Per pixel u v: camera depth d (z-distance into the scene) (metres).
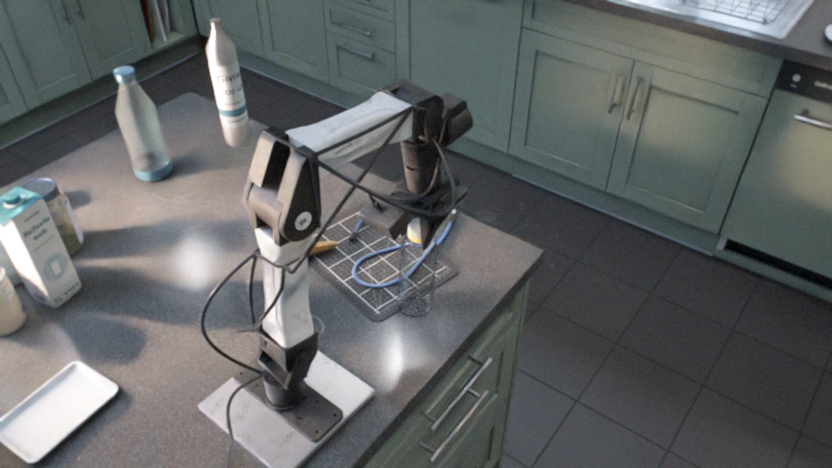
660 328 2.496
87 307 1.342
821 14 2.284
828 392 2.288
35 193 1.241
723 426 2.196
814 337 2.461
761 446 2.143
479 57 2.866
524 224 2.925
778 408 2.244
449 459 1.569
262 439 1.110
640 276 2.692
